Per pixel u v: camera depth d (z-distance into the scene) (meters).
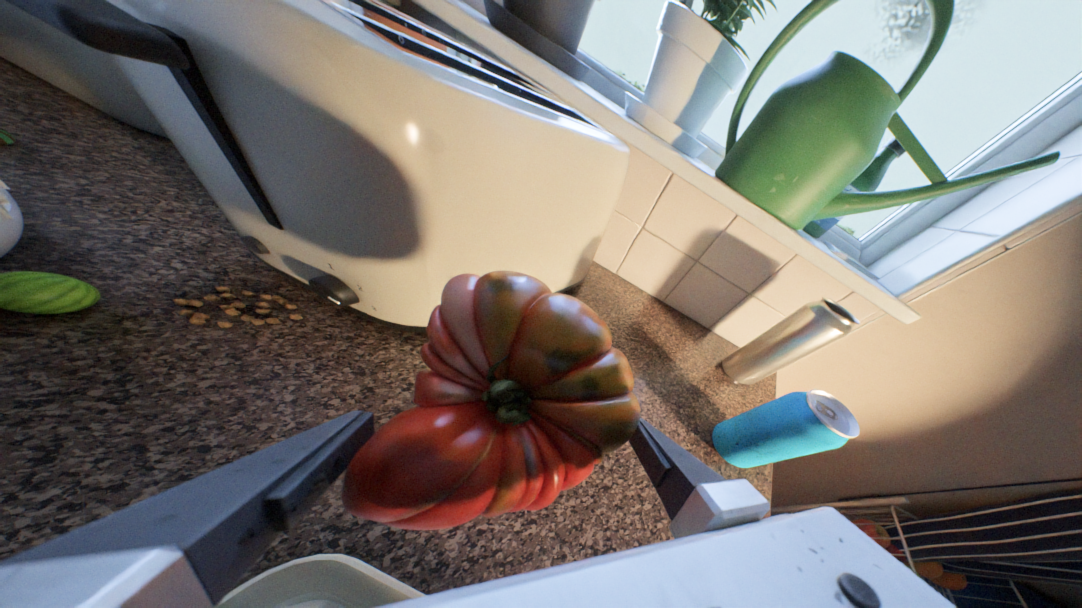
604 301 0.376
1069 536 0.453
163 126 0.129
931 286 0.320
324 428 0.060
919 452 0.526
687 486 0.074
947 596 0.724
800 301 0.382
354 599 0.117
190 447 0.128
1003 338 0.341
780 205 0.296
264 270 0.197
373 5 0.146
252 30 0.090
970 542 0.540
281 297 0.188
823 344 0.304
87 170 0.188
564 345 0.071
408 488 0.054
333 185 0.123
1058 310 0.304
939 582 0.642
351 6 0.118
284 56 0.093
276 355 0.167
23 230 0.152
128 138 0.218
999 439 0.449
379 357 0.193
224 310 0.169
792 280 0.365
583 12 0.309
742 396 0.374
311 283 0.167
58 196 0.170
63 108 0.210
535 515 0.172
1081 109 0.304
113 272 0.158
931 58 0.222
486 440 0.064
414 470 0.054
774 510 0.823
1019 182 0.319
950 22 0.208
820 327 0.286
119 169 0.198
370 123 0.107
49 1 0.075
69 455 0.112
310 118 0.104
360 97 0.101
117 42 0.083
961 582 0.626
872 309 0.359
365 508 0.055
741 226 0.338
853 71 0.226
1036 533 0.481
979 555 0.529
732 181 0.297
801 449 0.214
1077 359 0.332
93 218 0.171
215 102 0.109
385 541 0.136
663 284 0.432
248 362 0.158
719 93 0.310
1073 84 0.308
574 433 0.074
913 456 0.539
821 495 0.763
